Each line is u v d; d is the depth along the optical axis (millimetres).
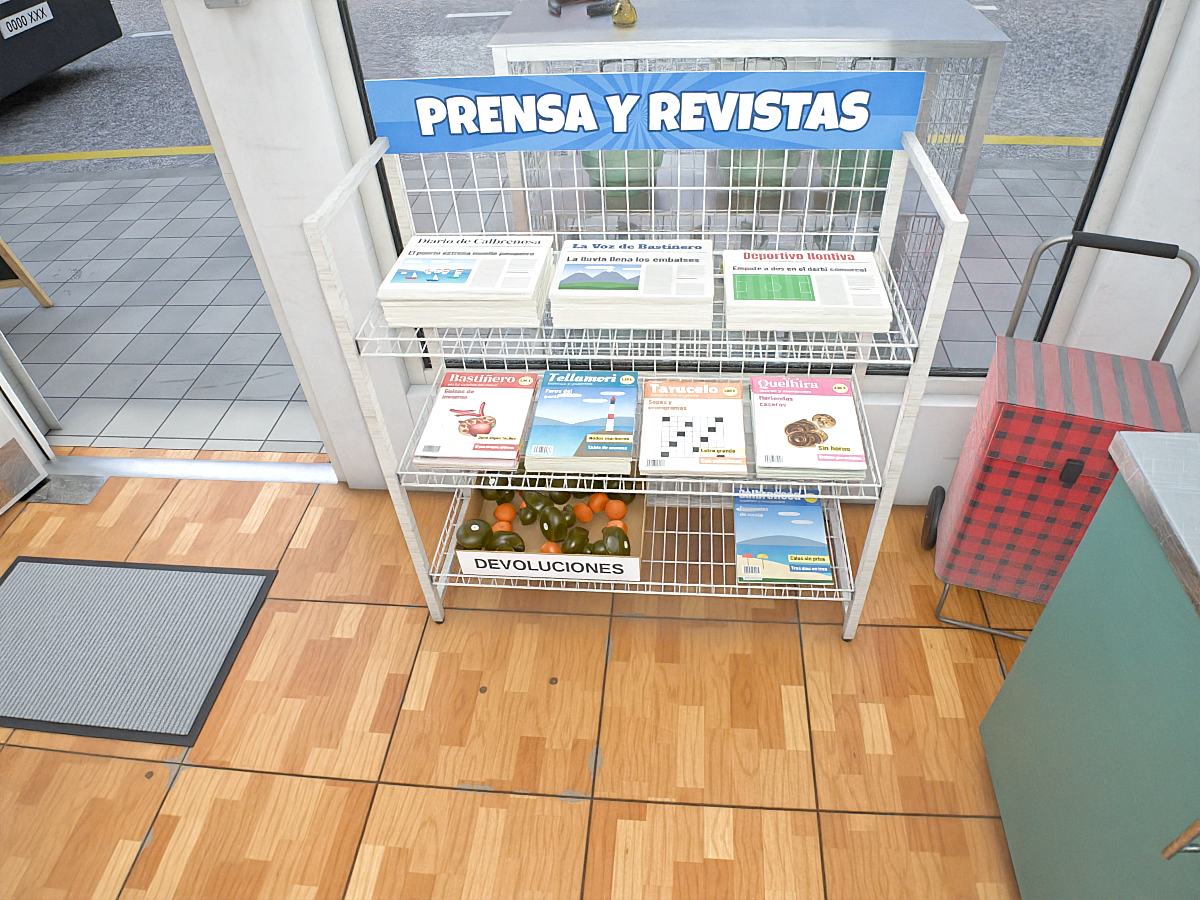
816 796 1540
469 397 1711
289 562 2055
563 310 1358
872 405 1897
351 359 1361
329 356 1933
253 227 1705
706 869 1444
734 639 1823
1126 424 1346
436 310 1383
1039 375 1458
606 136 1431
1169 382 1428
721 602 1903
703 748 1626
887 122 1370
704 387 1716
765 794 1546
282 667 1812
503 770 1607
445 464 1581
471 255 1442
